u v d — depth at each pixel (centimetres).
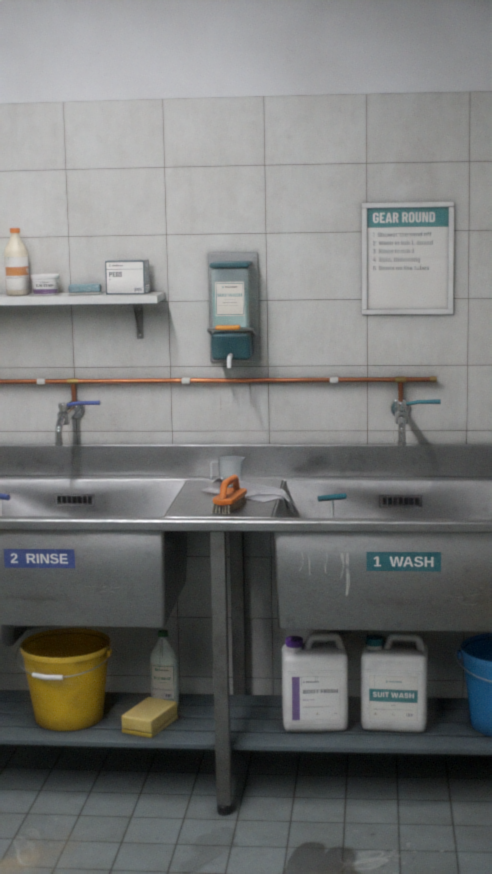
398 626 362.1
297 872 341.3
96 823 370.3
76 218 401.3
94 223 401.1
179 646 424.2
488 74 382.0
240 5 384.9
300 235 395.9
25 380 409.7
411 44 382.5
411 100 385.5
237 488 374.9
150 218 399.2
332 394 404.1
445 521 350.9
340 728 379.9
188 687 426.5
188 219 398.2
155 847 356.1
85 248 402.8
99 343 407.9
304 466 407.5
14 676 431.6
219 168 394.4
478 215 389.9
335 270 396.9
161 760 410.8
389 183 390.6
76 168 398.4
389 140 388.2
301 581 361.8
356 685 421.0
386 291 396.3
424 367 399.9
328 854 350.3
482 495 398.6
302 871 341.8
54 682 379.6
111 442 413.5
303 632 419.4
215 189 395.7
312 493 403.4
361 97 386.7
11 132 398.2
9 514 413.6
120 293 394.4
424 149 387.8
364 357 401.0
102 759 412.2
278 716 393.0
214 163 394.3
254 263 397.6
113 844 358.1
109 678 428.5
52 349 409.7
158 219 399.0
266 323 401.9
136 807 379.6
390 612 361.4
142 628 424.2
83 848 356.1
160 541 363.0
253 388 406.1
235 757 412.0
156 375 408.2
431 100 384.9
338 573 360.3
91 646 400.7
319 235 395.4
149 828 366.9
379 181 390.8
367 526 352.6
